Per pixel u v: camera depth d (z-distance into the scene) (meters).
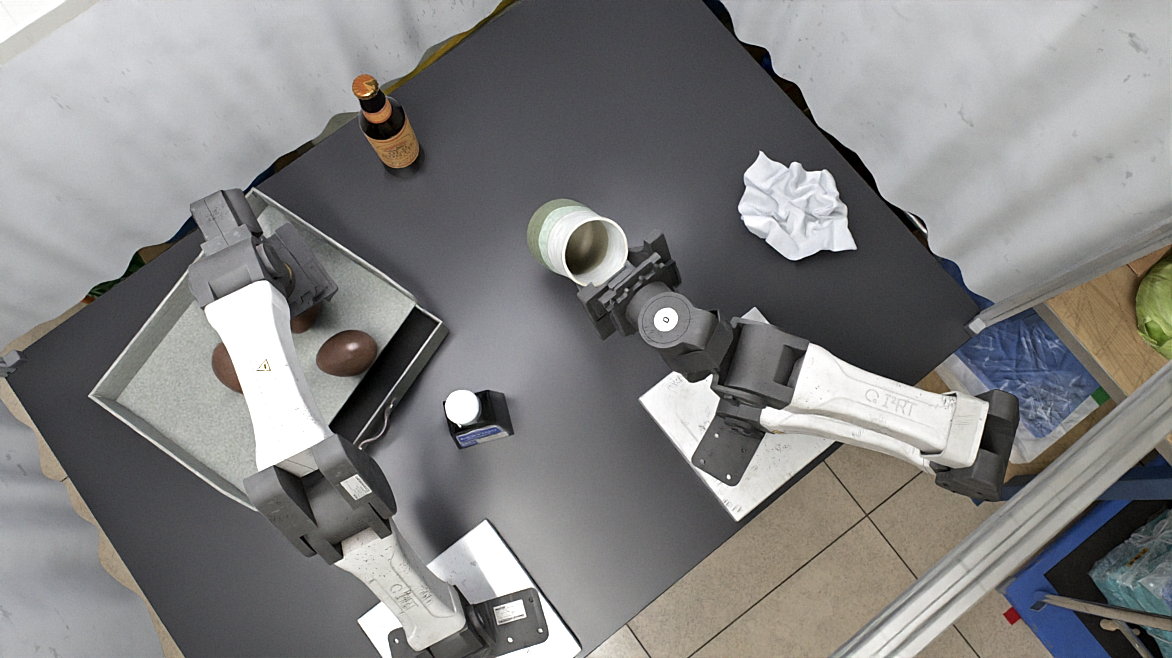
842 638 1.921
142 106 0.968
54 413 1.167
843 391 0.813
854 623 1.927
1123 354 1.221
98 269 1.161
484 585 1.100
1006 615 1.829
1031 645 1.915
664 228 1.216
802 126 1.246
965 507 1.978
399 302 1.122
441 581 0.950
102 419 1.165
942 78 0.971
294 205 1.227
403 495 1.141
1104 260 0.886
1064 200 0.932
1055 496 0.406
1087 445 0.413
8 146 0.898
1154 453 2.000
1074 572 1.802
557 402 1.165
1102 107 0.803
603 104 1.256
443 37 1.272
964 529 1.968
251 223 0.899
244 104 1.092
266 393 0.761
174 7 0.890
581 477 1.144
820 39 1.134
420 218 1.221
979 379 1.787
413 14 1.180
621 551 1.124
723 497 1.120
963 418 0.801
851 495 1.986
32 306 1.140
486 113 1.254
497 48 1.276
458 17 1.244
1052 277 0.998
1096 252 0.945
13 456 1.103
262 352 0.776
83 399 1.171
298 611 1.111
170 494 1.144
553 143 1.244
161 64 0.939
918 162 1.094
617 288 0.883
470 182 1.232
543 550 1.125
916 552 1.958
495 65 1.270
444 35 1.268
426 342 1.118
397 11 1.132
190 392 1.099
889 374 1.170
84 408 1.169
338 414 1.157
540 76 1.266
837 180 1.229
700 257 1.206
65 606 0.972
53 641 0.918
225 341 0.788
